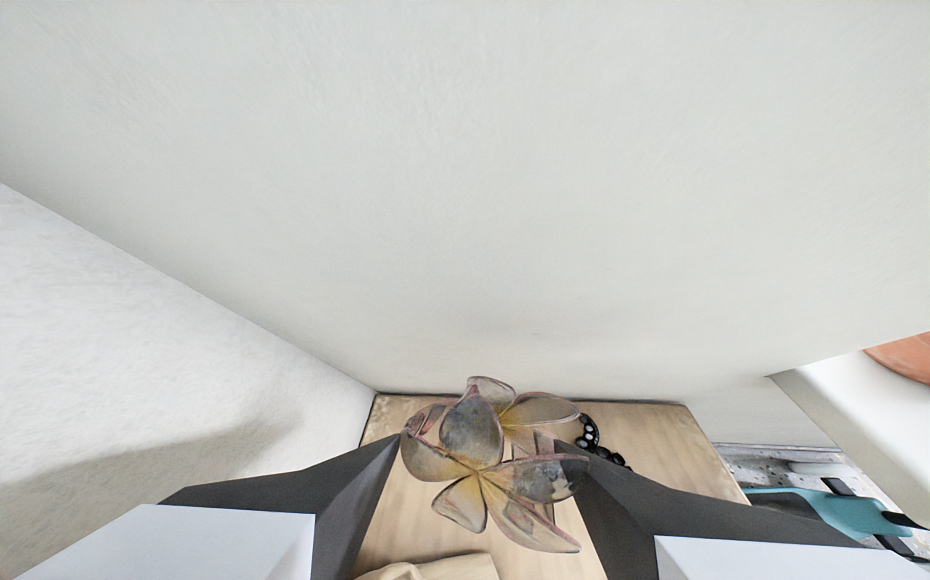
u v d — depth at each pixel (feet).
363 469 0.232
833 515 2.067
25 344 0.251
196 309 0.401
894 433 0.460
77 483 0.280
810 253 0.268
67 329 0.276
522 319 0.431
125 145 0.203
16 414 0.245
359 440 0.908
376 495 0.260
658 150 0.187
